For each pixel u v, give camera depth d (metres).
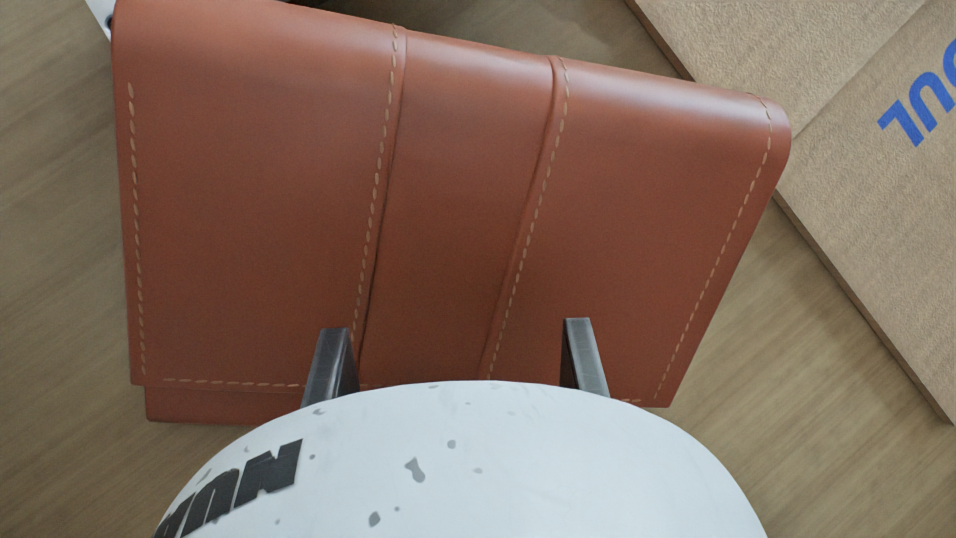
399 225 0.112
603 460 0.064
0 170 0.131
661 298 0.130
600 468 0.063
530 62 0.107
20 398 0.135
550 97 0.106
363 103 0.099
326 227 0.108
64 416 0.138
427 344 0.126
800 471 0.189
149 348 0.115
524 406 0.069
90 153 0.135
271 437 0.070
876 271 0.184
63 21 0.132
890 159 0.182
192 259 0.107
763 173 0.118
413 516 0.057
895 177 0.183
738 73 0.167
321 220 0.107
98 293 0.137
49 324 0.136
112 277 0.138
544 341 0.130
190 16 0.091
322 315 0.117
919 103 0.182
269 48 0.093
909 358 0.189
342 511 0.058
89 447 0.140
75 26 0.132
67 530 0.140
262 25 0.094
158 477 0.144
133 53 0.090
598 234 0.119
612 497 0.061
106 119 0.135
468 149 0.107
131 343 0.114
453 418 0.067
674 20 0.161
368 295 0.118
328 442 0.066
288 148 0.100
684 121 0.111
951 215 0.189
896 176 0.183
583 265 0.122
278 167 0.101
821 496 0.191
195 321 0.113
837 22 0.173
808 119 0.174
